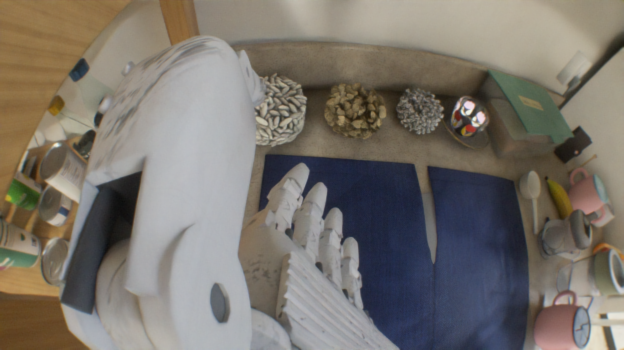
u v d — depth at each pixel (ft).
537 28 0.949
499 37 1.087
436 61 1.179
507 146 1.236
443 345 0.726
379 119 1.129
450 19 1.018
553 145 1.485
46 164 0.703
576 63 1.084
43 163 0.701
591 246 1.019
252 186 1.009
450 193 1.068
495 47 1.169
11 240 0.548
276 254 0.201
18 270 0.643
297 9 0.954
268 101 0.996
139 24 0.778
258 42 1.089
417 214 1.003
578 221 0.717
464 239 0.965
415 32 1.117
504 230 1.003
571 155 1.295
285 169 1.053
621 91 0.875
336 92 1.149
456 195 1.066
